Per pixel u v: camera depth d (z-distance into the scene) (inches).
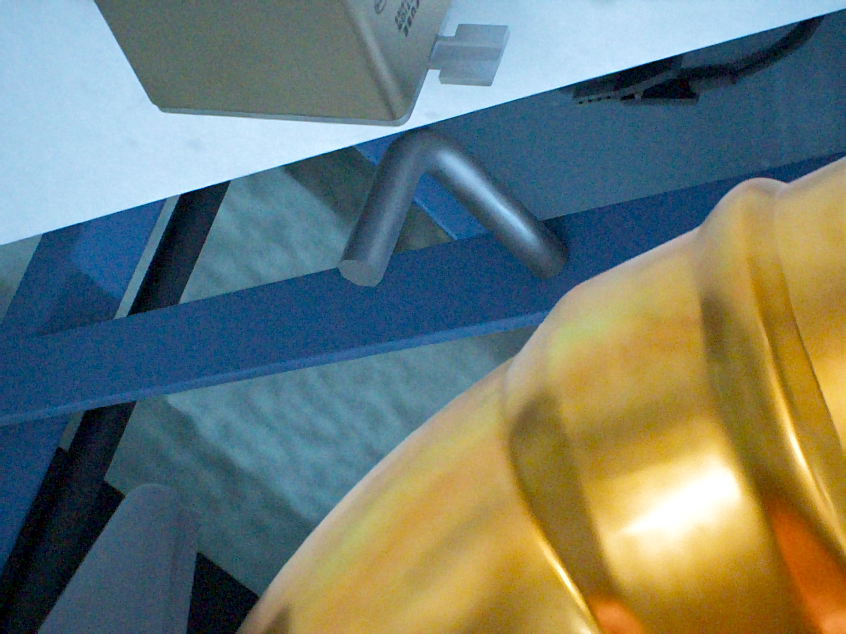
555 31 13.73
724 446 3.29
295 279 23.28
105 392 24.48
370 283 18.71
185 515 3.66
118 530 3.50
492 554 3.43
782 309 3.31
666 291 3.49
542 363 3.56
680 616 3.32
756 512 3.27
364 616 3.43
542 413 3.49
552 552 3.41
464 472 3.54
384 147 32.94
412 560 3.47
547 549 3.41
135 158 16.44
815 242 3.36
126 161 16.51
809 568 3.23
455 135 33.58
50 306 26.91
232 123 15.66
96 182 16.90
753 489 3.27
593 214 20.56
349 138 15.38
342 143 15.46
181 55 13.11
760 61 29.73
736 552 3.28
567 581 3.39
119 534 3.48
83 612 3.22
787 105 30.59
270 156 15.87
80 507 26.79
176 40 12.99
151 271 28.47
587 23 13.57
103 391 24.52
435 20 13.26
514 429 3.53
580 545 3.38
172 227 28.82
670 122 31.71
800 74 29.95
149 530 3.52
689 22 13.27
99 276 27.51
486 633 3.38
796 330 3.29
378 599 3.44
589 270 20.11
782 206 3.50
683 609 3.32
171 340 24.21
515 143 33.29
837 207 3.39
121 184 16.81
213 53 12.99
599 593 3.37
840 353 3.24
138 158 16.43
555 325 3.61
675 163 32.49
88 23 15.16
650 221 19.94
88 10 15.04
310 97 13.07
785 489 3.22
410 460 3.65
